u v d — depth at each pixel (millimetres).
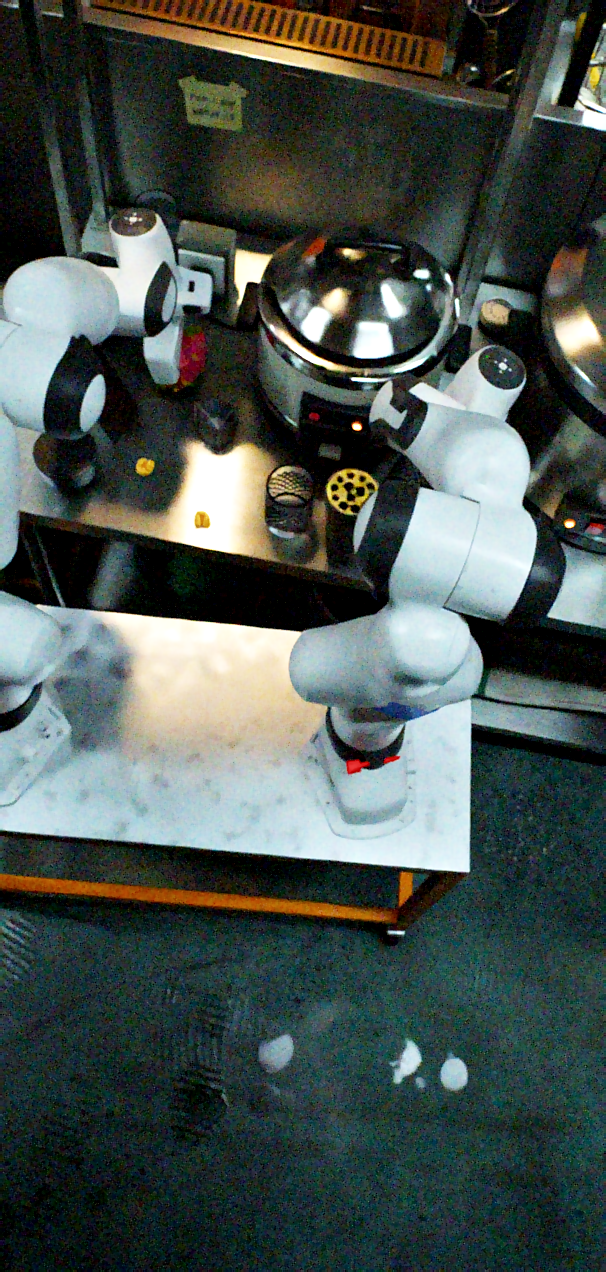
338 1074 2080
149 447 1736
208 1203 1960
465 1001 2166
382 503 966
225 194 1903
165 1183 1967
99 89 1746
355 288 1536
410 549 962
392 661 1031
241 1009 2115
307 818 1554
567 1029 2162
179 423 1763
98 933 2151
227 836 1530
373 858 1538
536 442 1607
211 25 1657
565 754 2429
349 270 1545
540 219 1830
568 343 1441
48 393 1107
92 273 1218
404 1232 1972
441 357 1606
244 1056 2077
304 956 2172
